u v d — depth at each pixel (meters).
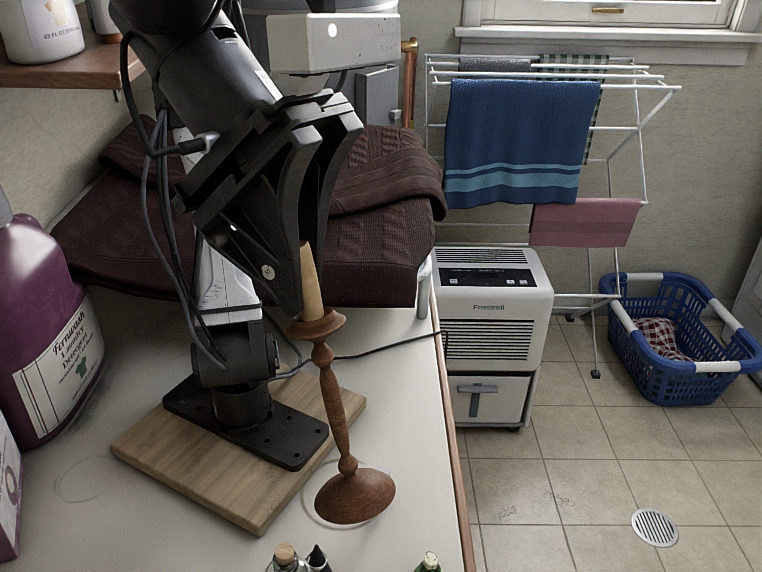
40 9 0.645
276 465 0.642
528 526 1.629
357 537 0.593
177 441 0.667
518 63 1.762
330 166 0.355
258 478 0.627
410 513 0.617
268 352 0.609
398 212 0.923
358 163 1.097
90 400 0.745
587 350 2.274
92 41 0.775
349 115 0.348
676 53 1.904
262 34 1.347
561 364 2.202
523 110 1.607
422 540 0.591
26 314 0.617
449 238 2.279
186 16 0.299
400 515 0.615
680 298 2.433
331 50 0.280
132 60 0.691
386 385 0.778
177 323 0.882
